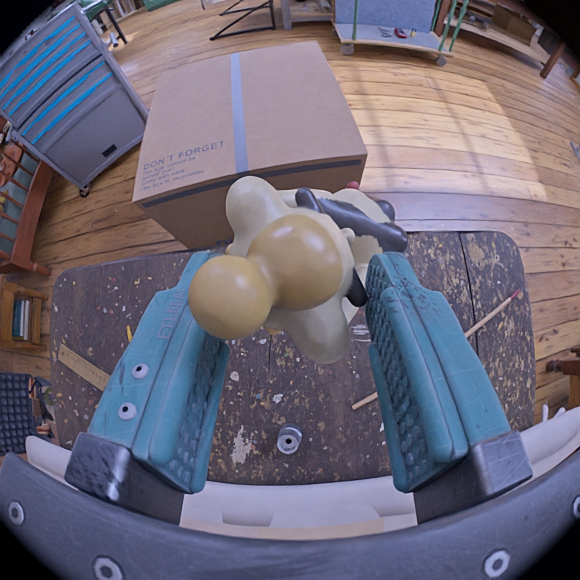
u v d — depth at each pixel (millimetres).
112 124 1119
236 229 82
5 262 977
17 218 1025
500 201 1171
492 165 1221
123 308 403
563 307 1012
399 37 1311
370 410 343
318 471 329
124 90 984
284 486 315
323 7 1416
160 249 1259
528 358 329
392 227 135
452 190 1203
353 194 137
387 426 63
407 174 1238
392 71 1429
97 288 416
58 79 687
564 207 1127
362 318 370
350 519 275
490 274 365
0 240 935
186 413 55
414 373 51
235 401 360
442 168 1234
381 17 1280
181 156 640
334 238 52
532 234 1116
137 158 1416
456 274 370
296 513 285
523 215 1143
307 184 706
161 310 63
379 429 336
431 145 1269
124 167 1412
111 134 1171
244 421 353
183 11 2043
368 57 1479
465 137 1271
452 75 1411
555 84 1424
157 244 1267
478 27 1348
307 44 723
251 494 302
